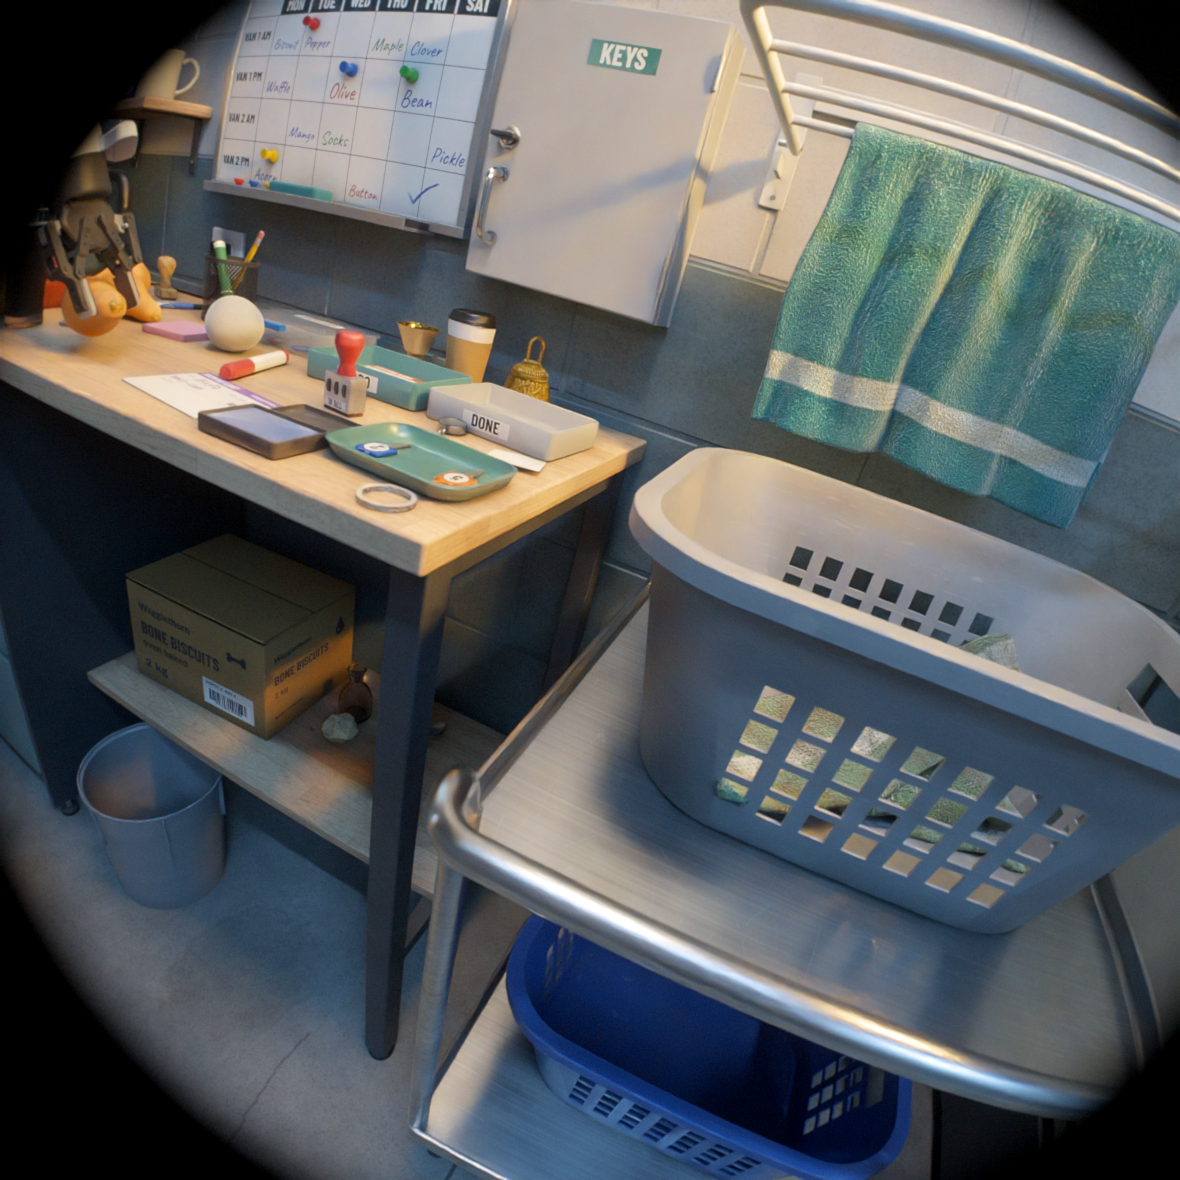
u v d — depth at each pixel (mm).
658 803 495
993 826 561
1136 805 343
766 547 679
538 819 449
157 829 812
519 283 787
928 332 614
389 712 535
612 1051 794
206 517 1096
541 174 730
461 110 790
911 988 394
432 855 864
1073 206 525
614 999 864
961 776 583
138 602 920
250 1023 802
